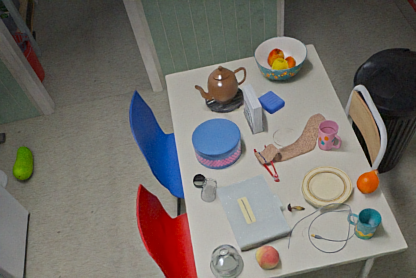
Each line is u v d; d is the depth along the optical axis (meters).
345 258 1.282
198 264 1.323
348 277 2.052
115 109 2.828
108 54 3.141
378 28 2.978
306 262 1.289
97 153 2.640
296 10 3.181
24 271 2.256
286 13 3.175
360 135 2.136
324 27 3.045
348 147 1.500
